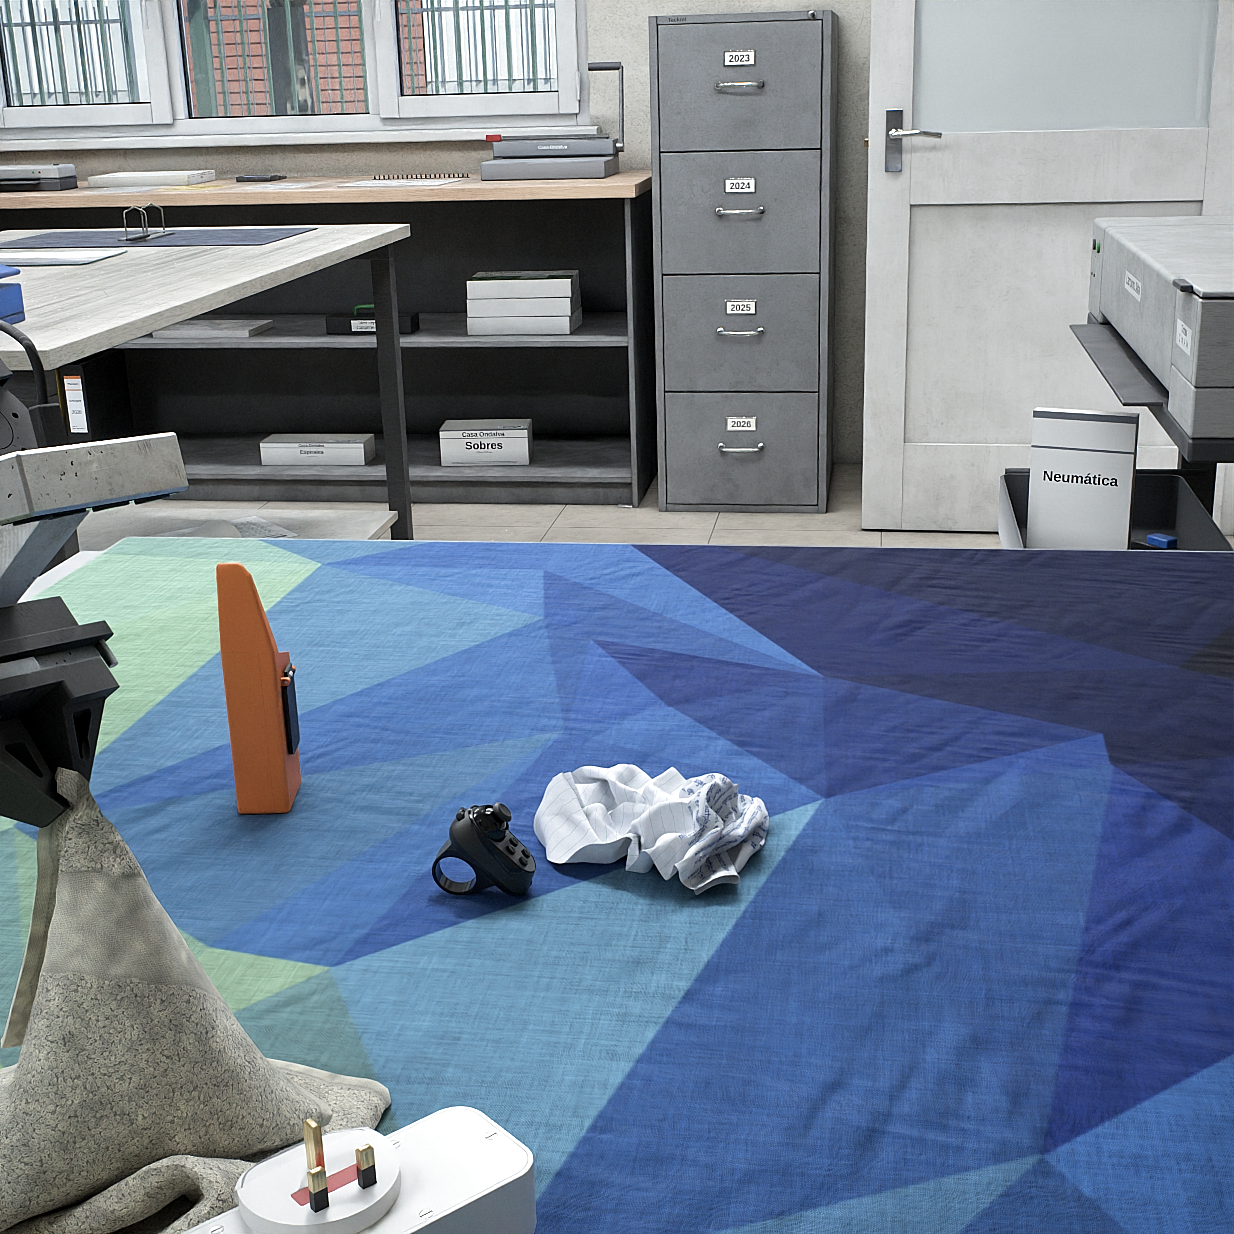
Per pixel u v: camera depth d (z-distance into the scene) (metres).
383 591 1.632
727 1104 0.812
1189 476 2.804
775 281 4.455
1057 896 1.002
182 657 1.463
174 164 5.233
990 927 0.969
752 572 1.657
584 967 0.939
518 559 1.725
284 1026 0.890
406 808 1.149
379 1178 0.684
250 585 1.093
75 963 0.701
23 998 0.772
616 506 4.776
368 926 0.992
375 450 5.161
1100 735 1.237
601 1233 0.725
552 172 4.700
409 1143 0.721
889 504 4.410
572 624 1.519
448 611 1.566
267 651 1.108
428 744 1.257
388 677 1.399
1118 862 1.042
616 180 4.597
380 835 1.110
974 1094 0.814
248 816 1.144
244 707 1.120
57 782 0.703
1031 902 0.996
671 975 0.928
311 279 5.276
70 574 1.720
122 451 0.674
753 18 4.255
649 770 1.199
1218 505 4.251
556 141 4.838
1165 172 4.027
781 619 1.515
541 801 1.154
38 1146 0.684
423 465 4.945
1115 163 4.042
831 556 1.703
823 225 4.390
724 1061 0.847
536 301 4.728
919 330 4.267
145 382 5.471
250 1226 0.671
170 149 5.220
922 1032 0.867
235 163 5.203
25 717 0.718
